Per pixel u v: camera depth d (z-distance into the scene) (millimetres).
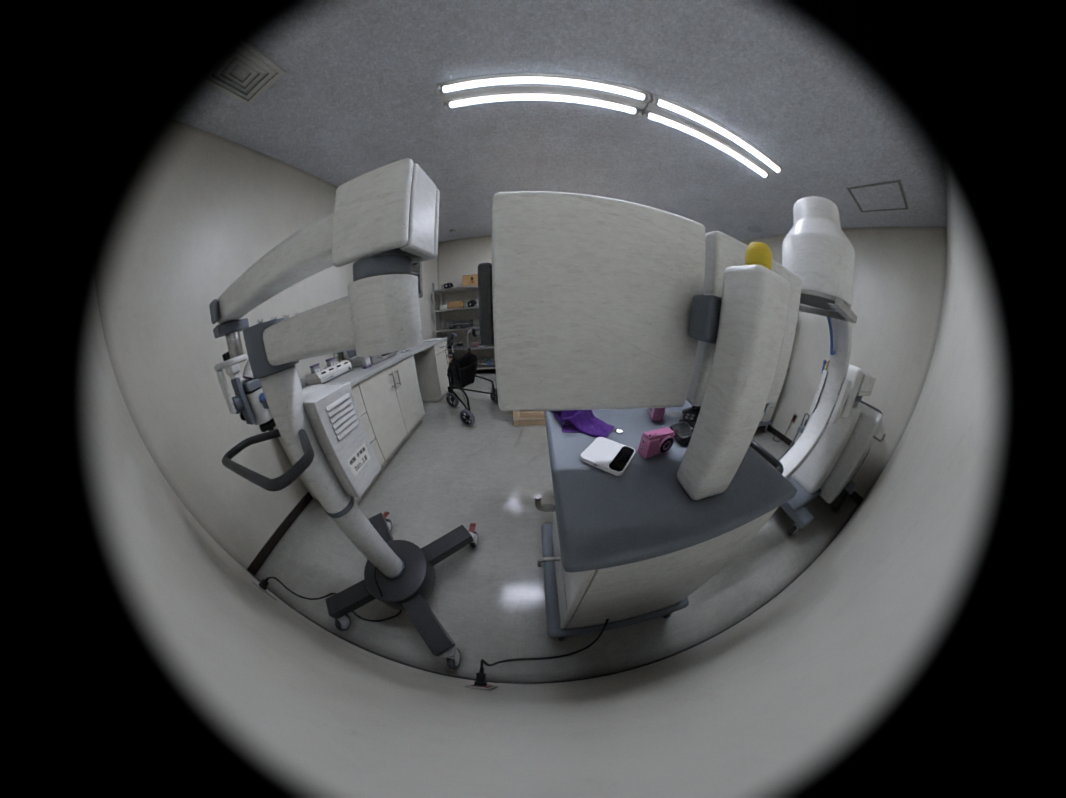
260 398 323
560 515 329
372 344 246
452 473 1612
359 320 229
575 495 366
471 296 3854
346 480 455
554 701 158
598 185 1643
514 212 252
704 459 299
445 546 852
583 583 301
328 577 612
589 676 423
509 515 1278
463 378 2410
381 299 230
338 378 1226
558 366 357
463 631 596
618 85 372
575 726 63
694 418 530
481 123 726
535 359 351
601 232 270
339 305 224
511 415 2549
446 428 2244
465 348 3830
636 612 509
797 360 1536
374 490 1320
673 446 489
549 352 347
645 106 473
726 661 109
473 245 3433
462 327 3715
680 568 331
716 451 275
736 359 230
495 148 1041
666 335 341
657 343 347
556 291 308
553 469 438
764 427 1984
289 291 824
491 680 393
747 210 1213
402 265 244
